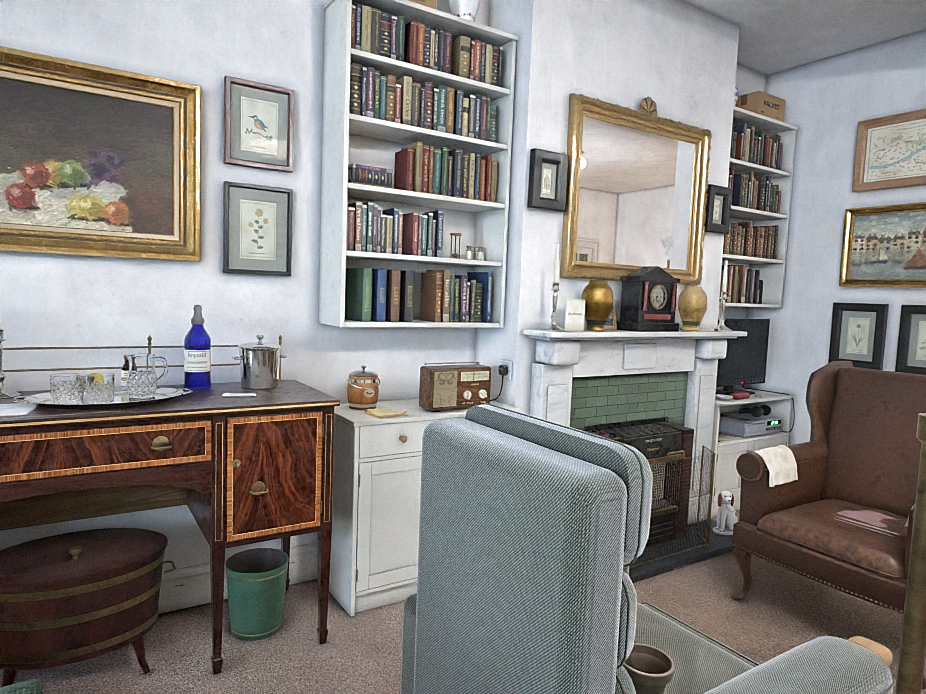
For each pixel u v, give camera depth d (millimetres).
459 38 2754
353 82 2503
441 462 1284
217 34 2406
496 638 1128
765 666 1201
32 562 1934
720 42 3480
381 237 2653
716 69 3483
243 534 2098
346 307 2743
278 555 2471
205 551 2563
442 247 2804
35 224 2137
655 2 3178
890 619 2653
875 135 3724
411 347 2996
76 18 2159
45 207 2148
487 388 2816
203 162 2421
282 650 2254
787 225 4174
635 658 1342
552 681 1000
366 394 2649
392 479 2556
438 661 1306
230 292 2521
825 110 3984
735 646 2397
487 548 1148
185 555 2522
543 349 2895
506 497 1097
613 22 3036
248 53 2473
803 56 3954
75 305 2237
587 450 1092
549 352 2860
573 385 3076
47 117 2127
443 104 2729
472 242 3128
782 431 4188
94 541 2101
